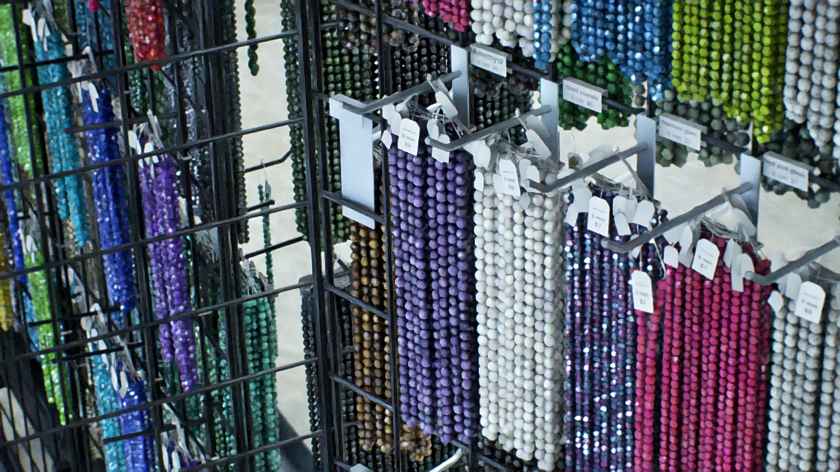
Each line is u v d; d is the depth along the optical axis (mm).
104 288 2186
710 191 3811
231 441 1993
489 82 1370
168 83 1889
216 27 1684
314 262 1535
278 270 3611
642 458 1216
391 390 1568
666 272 1228
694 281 1214
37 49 2061
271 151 4005
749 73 1131
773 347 1188
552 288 1304
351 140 1471
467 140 1252
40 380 2838
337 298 1873
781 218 3716
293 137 1807
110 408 2142
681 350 1249
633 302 1257
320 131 1492
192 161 1883
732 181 3842
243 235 1826
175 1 1817
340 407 1603
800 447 1204
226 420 1908
